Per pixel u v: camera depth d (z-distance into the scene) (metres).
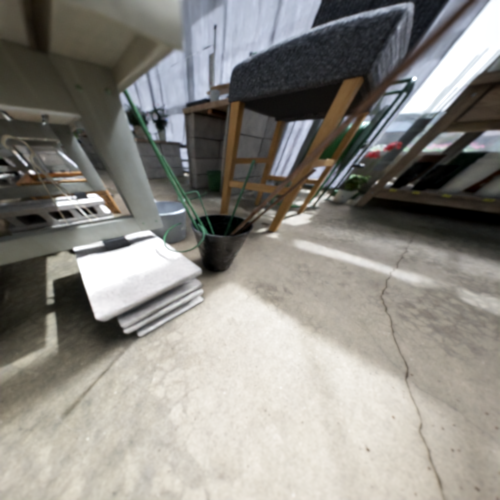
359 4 0.468
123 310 0.214
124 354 0.301
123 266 0.278
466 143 1.120
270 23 1.180
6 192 0.531
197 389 0.258
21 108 0.148
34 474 0.187
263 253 0.621
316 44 0.347
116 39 0.119
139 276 0.256
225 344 0.320
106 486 0.181
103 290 0.229
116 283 0.241
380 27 0.292
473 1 0.059
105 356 0.297
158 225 0.348
